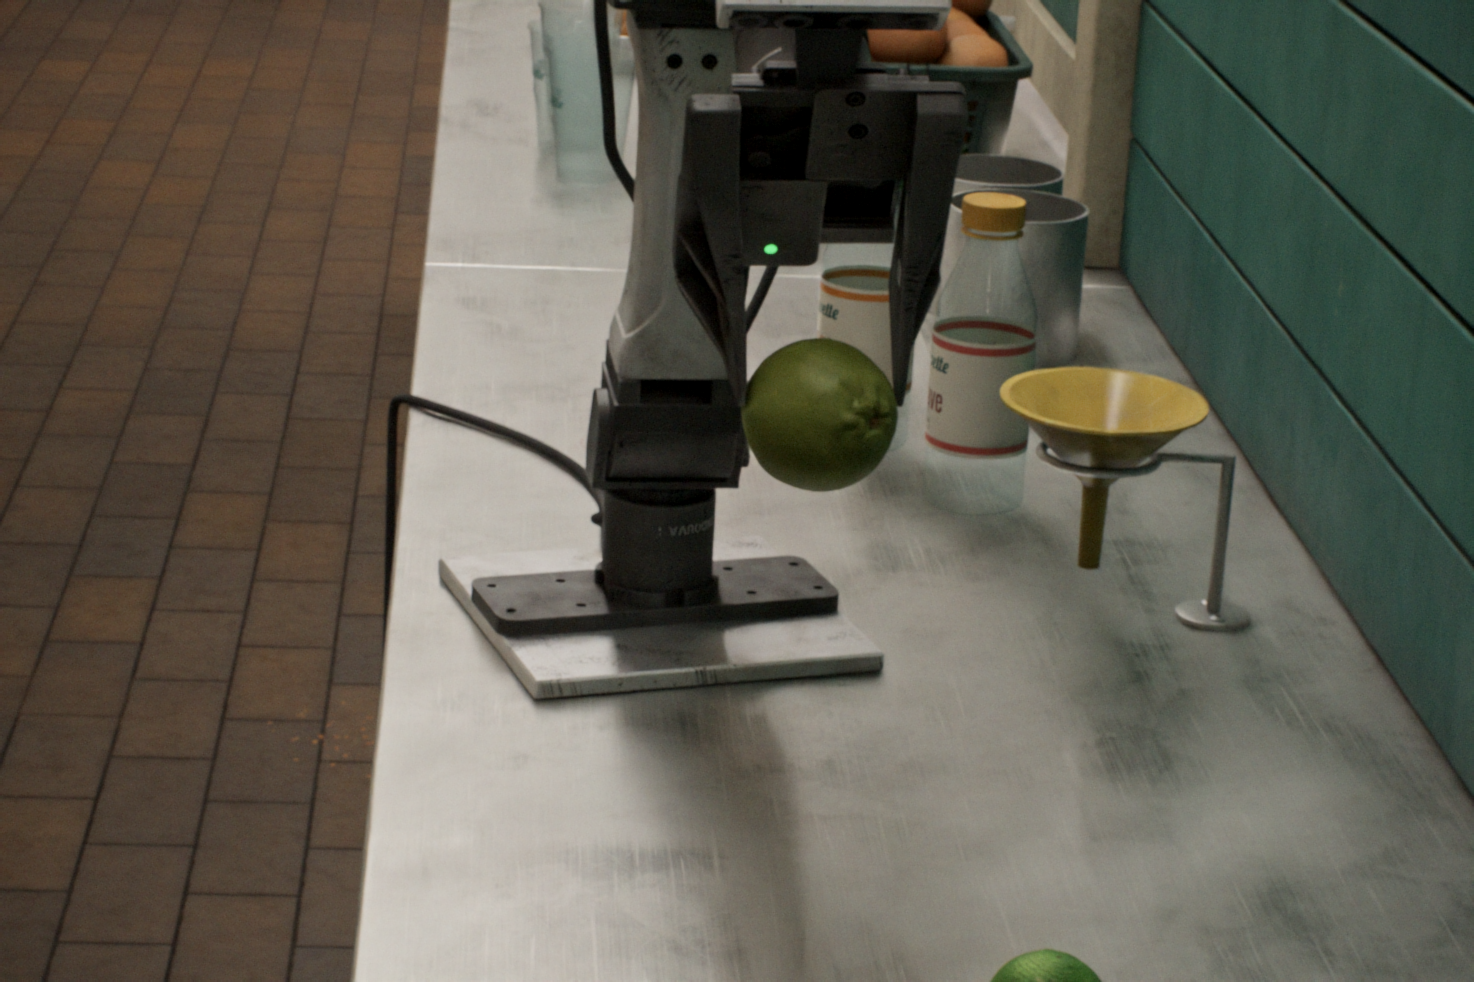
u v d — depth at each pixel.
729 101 1.338
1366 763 1.762
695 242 1.391
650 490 1.862
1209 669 1.881
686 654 1.830
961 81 2.862
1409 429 1.848
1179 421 1.915
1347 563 1.974
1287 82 2.154
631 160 3.013
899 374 1.365
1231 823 1.679
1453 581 1.758
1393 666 1.869
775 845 1.626
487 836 1.619
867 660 1.846
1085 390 1.957
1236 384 2.279
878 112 1.356
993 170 2.594
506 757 1.711
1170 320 2.506
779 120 1.383
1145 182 2.617
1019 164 2.588
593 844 1.616
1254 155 2.243
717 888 1.577
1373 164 1.938
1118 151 2.693
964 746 1.756
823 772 1.714
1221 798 1.708
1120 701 1.828
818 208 1.396
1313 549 2.056
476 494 2.105
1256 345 2.224
